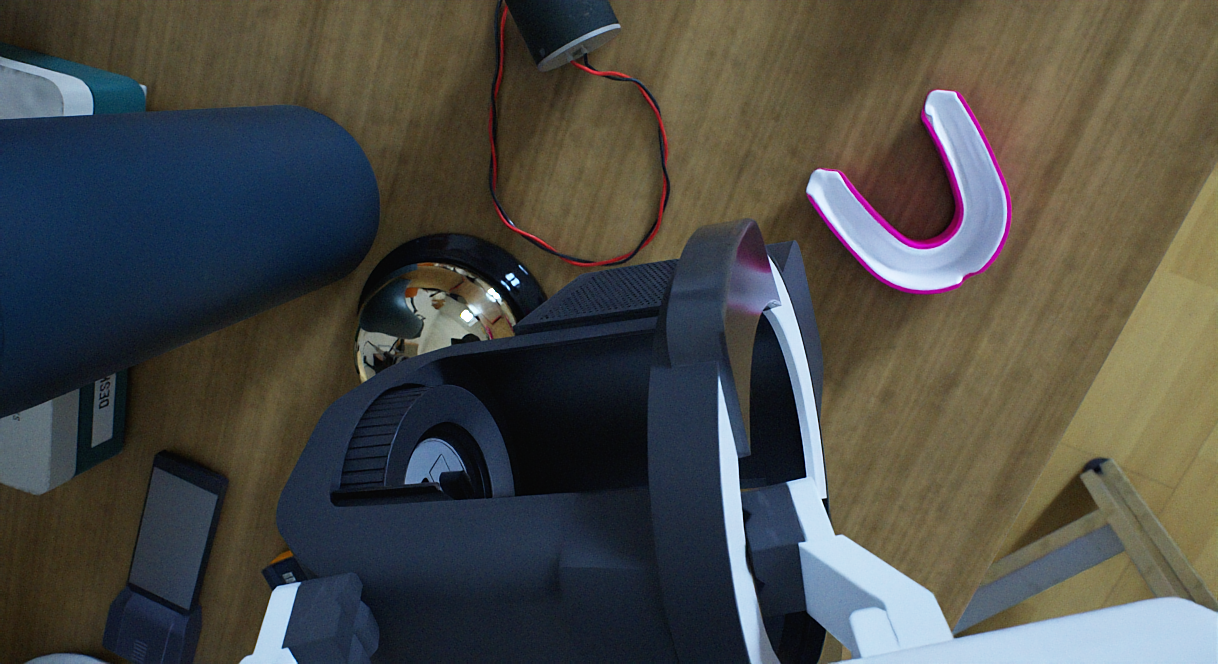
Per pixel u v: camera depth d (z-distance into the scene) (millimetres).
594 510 169
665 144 338
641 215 350
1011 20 307
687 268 168
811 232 339
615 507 167
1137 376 1045
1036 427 343
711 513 150
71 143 235
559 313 244
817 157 331
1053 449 345
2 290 201
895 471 358
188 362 407
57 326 216
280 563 409
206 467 421
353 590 173
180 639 434
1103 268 323
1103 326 328
